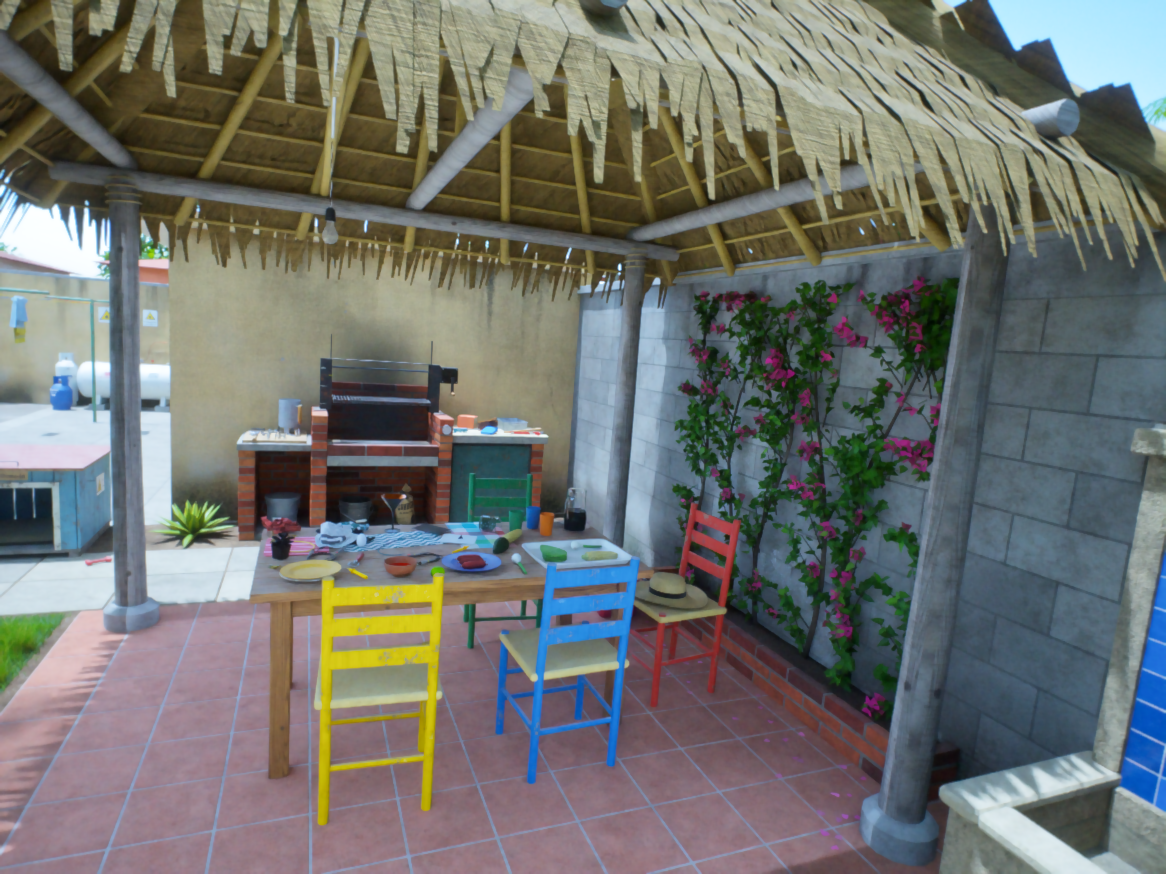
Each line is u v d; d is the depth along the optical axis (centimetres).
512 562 295.6
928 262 294.3
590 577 256.6
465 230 408.8
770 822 253.8
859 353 330.2
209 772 258.3
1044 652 245.7
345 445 540.7
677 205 421.4
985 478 268.1
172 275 541.0
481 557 292.9
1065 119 196.9
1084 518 233.8
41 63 259.9
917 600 234.4
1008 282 260.6
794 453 372.9
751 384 409.9
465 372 639.4
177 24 296.2
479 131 239.9
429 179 328.4
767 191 319.2
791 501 352.0
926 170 166.0
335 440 589.2
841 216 318.3
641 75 140.0
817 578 340.3
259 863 216.7
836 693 320.6
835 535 343.1
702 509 458.0
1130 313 221.8
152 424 1062.7
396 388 607.4
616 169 415.8
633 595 267.1
